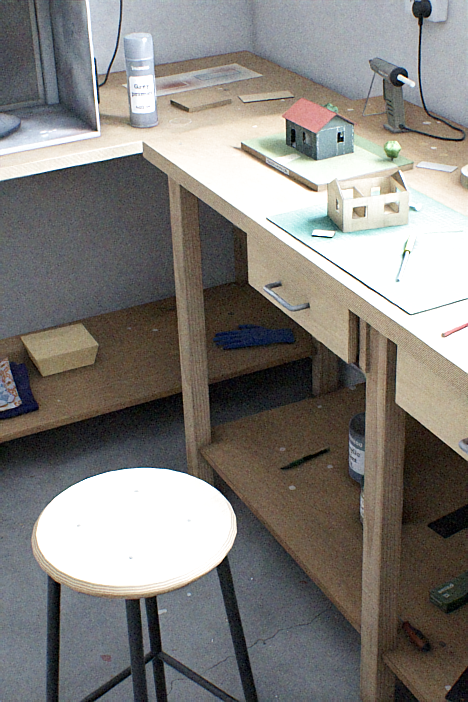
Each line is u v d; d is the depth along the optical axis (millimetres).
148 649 2477
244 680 1980
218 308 3492
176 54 3301
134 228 3471
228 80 3103
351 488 2680
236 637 1933
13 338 3373
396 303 1822
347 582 2396
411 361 1784
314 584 2641
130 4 3180
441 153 2413
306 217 2133
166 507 1862
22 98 2911
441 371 1696
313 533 2541
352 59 2937
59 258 3402
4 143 2686
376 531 2090
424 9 2532
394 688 2279
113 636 2515
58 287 3440
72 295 3471
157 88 3062
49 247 3374
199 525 1819
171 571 1725
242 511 2888
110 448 3152
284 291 2122
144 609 2587
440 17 2540
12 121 2758
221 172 2360
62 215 3350
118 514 1850
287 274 2094
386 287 1872
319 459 2786
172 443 3163
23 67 2879
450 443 1741
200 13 3282
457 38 2534
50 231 3354
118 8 3170
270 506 2631
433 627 2271
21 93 2904
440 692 2122
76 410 3018
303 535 2536
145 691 1794
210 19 3303
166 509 1858
